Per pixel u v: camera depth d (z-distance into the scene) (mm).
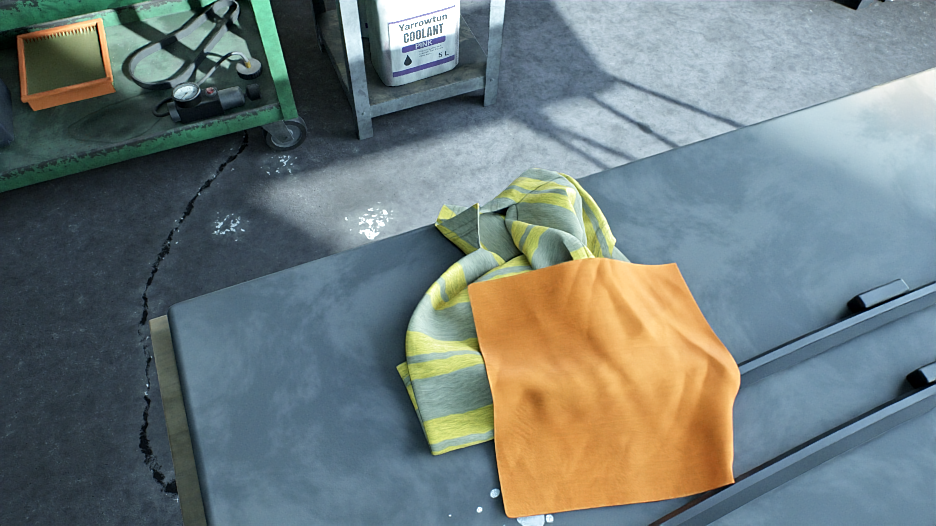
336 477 434
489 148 1600
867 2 1931
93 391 1237
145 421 1209
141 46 1566
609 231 535
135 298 1347
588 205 550
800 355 484
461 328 492
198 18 1600
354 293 510
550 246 503
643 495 432
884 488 441
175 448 471
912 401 462
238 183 1518
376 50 1504
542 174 573
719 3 1939
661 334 482
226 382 468
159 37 1585
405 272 522
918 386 476
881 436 461
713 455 439
